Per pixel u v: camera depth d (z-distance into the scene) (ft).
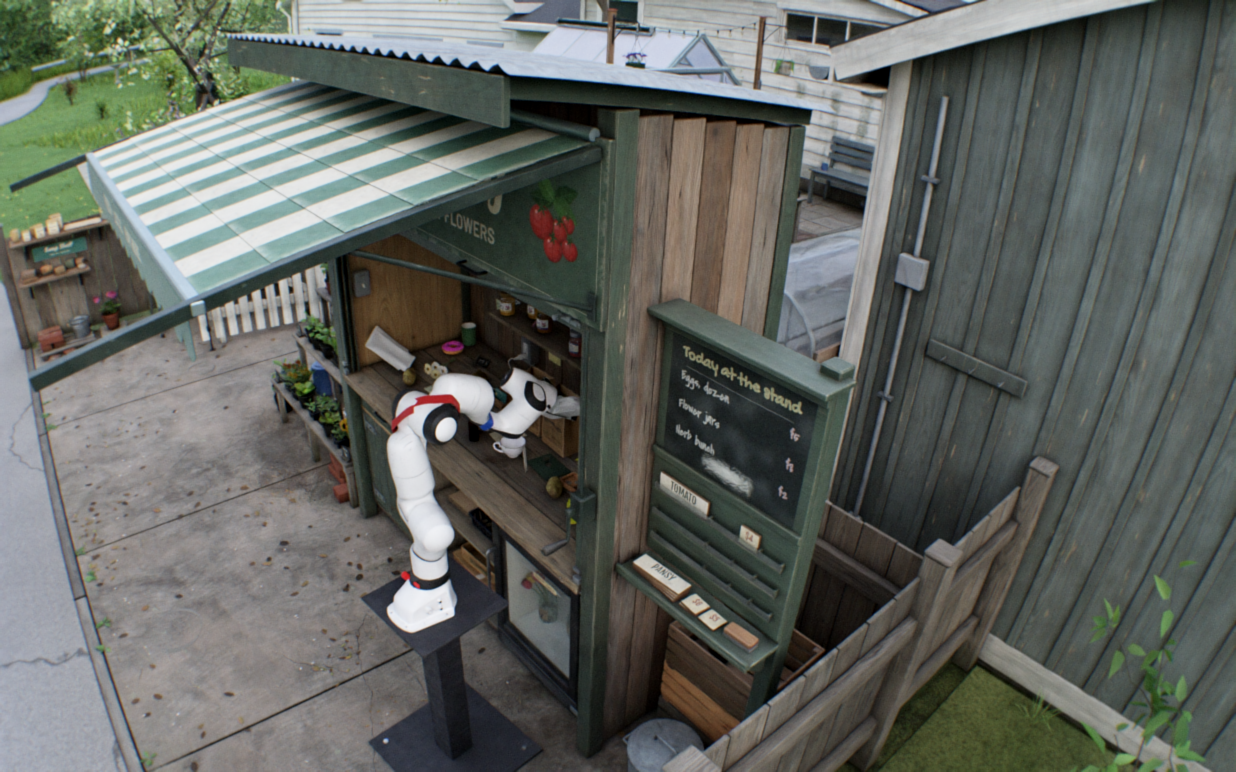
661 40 27.369
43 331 17.784
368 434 12.284
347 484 13.159
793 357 5.954
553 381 10.208
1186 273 7.218
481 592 8.151
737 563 7.032
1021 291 8.871
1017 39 7.858
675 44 26.829
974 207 9.015
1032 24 7.280
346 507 13.369
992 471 9.896
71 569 11.315
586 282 6.309
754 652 6.923
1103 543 8.854
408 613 7.586
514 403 7.901
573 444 10.045
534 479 9.584
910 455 10.880
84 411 15.548
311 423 13.831
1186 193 6.958
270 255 4.598
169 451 14.464
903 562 8.261
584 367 6.559
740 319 7.591
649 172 6.013
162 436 14.907
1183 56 6.481
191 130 7.937
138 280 19.567
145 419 15.423
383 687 10.044
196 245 4.934
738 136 6.502
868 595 8.611
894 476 11.206
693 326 6.350
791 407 5.995
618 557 7.891
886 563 8.451
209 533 12.461
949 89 8.741
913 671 8.432
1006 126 8.345
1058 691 9.825
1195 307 7.240
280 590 11.465
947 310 9.758
